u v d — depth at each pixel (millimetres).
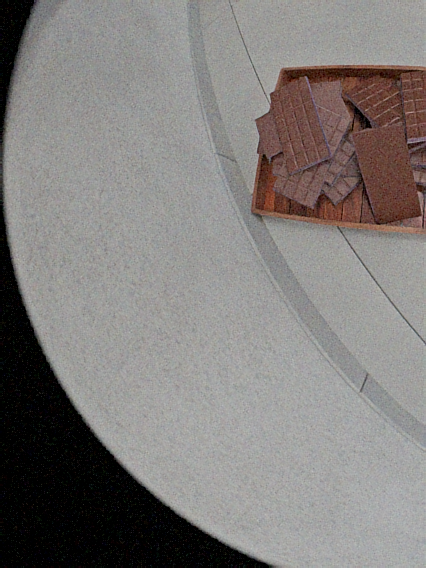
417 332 425
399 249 457
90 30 97
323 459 152
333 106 448
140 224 163
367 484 149
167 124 290
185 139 332
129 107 198
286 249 452
